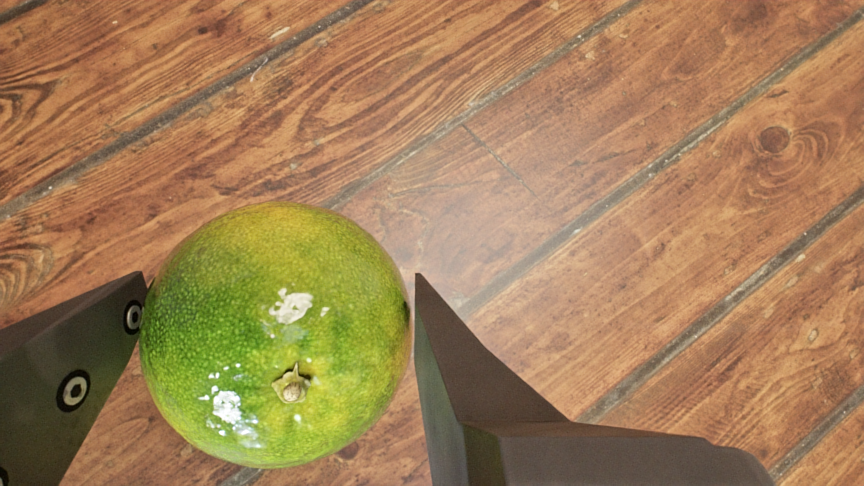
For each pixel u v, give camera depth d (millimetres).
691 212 238
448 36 237
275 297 103
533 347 221
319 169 222
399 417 211
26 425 93
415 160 227
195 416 105
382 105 229
